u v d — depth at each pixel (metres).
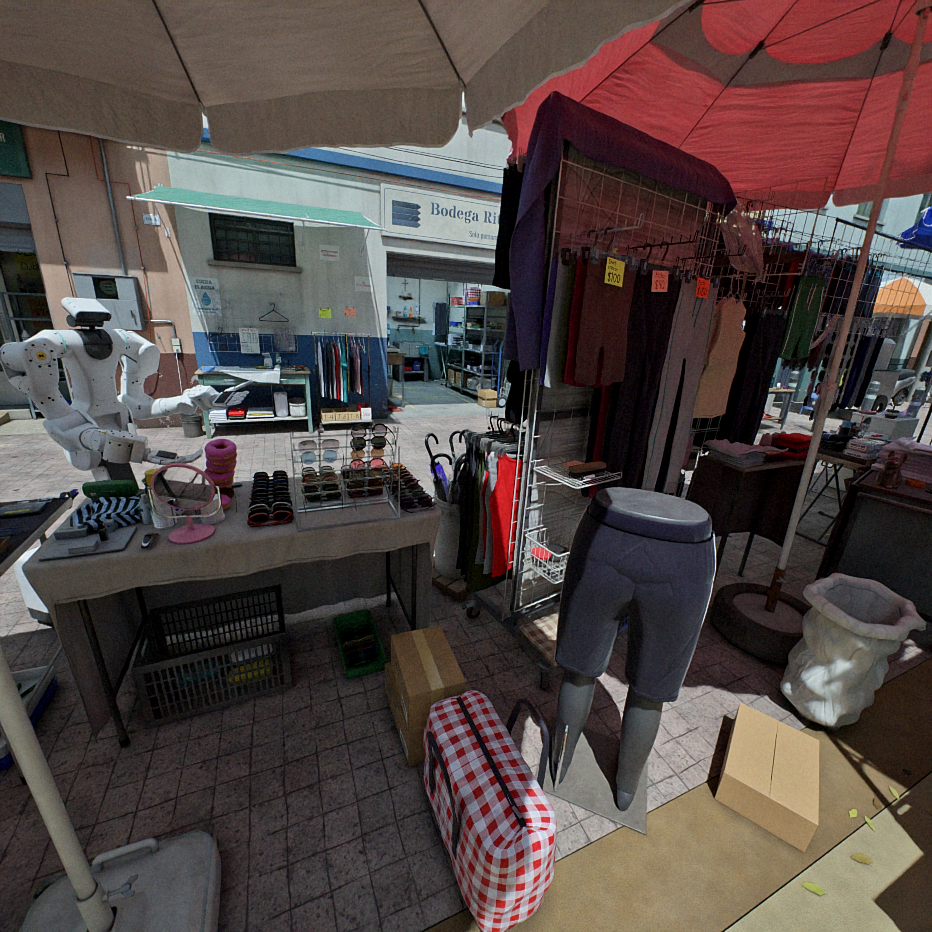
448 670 1.494
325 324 5.626
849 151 2.401
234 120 1.352
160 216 4.400
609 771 1.491
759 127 2.294
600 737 1.614
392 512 1.626
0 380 5.356
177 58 1.227
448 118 1.203
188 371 5.190
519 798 1.067
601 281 1.346
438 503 2.304
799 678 1.695
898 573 2.201
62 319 4.575
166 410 1.976
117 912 0.945
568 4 0.793
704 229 1.950
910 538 2.144
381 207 5.398
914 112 2.081
